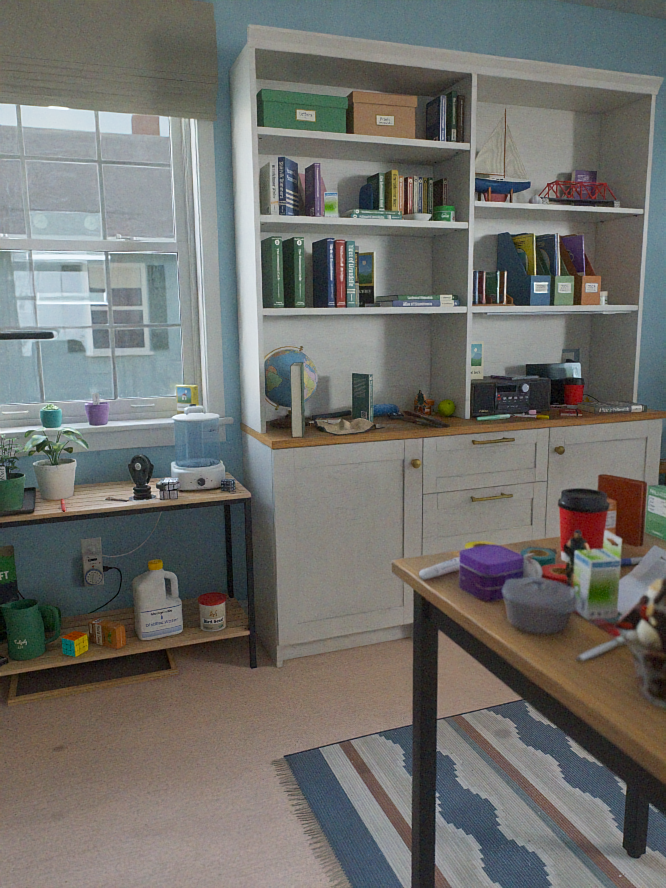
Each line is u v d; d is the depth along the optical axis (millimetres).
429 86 2599
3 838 1647
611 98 2776
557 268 2771
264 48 2215
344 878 1510
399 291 2805
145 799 1774
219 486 2386
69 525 2537
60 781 1849
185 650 2570
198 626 2449
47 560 2531
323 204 2568
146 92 2363
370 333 2791
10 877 1531
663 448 3442
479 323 2952
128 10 2293
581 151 2988
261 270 2508
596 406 2778
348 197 2672
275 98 2283
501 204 2591
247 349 2501
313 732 2051
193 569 2722
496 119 2830
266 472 2375
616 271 2977
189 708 2187
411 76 2488
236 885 1501
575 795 1759
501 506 2634
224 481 2353
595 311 2847
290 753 1953
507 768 1867
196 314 2653
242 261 2475
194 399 2599
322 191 2585
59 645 2315
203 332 2592
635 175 2841
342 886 1490
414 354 2871
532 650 933
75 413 2571
